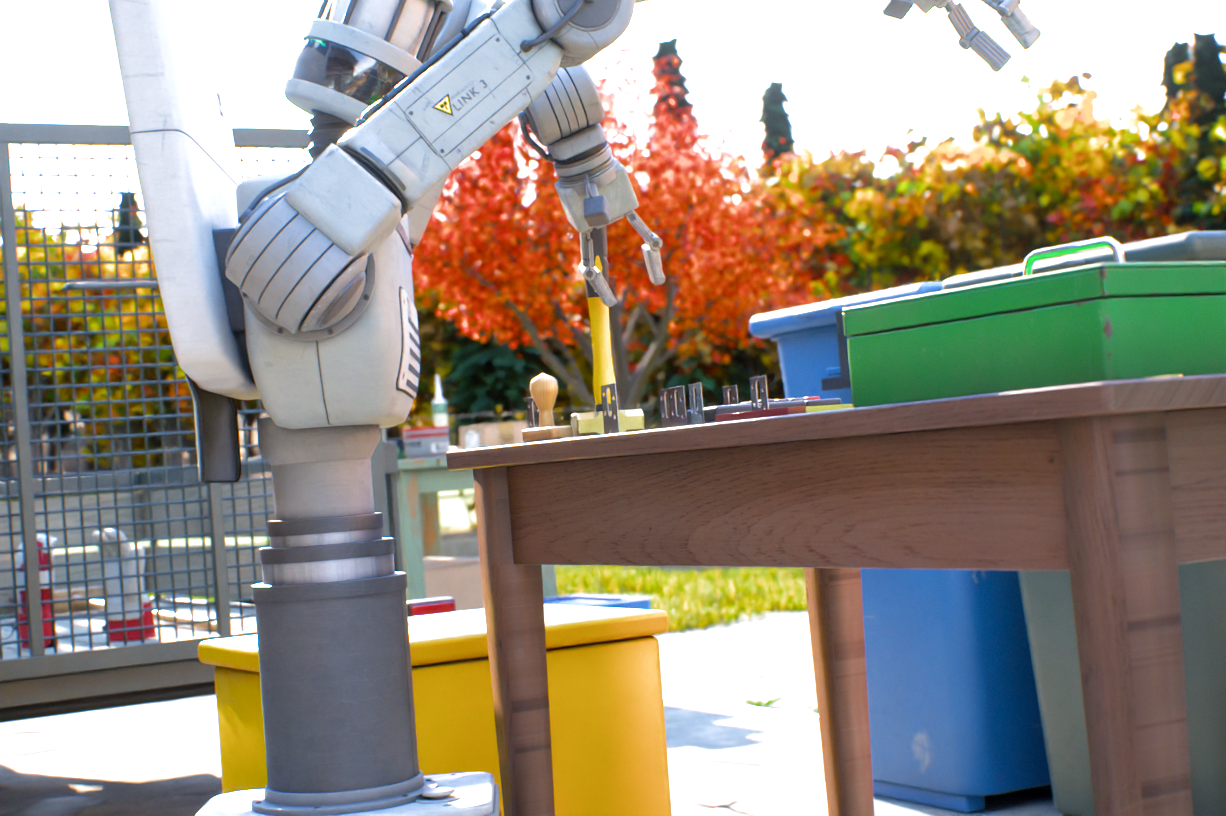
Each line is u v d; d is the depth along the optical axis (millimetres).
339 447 1992
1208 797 3206
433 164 1767
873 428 1517
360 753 1964
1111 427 1327
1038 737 3805
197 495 5258
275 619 1979
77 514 5615
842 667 2376
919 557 1539
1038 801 3841
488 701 2421
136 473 5702
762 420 1650
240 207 1869
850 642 2384
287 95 2032
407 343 1925
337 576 1976
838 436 1560
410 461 6168
